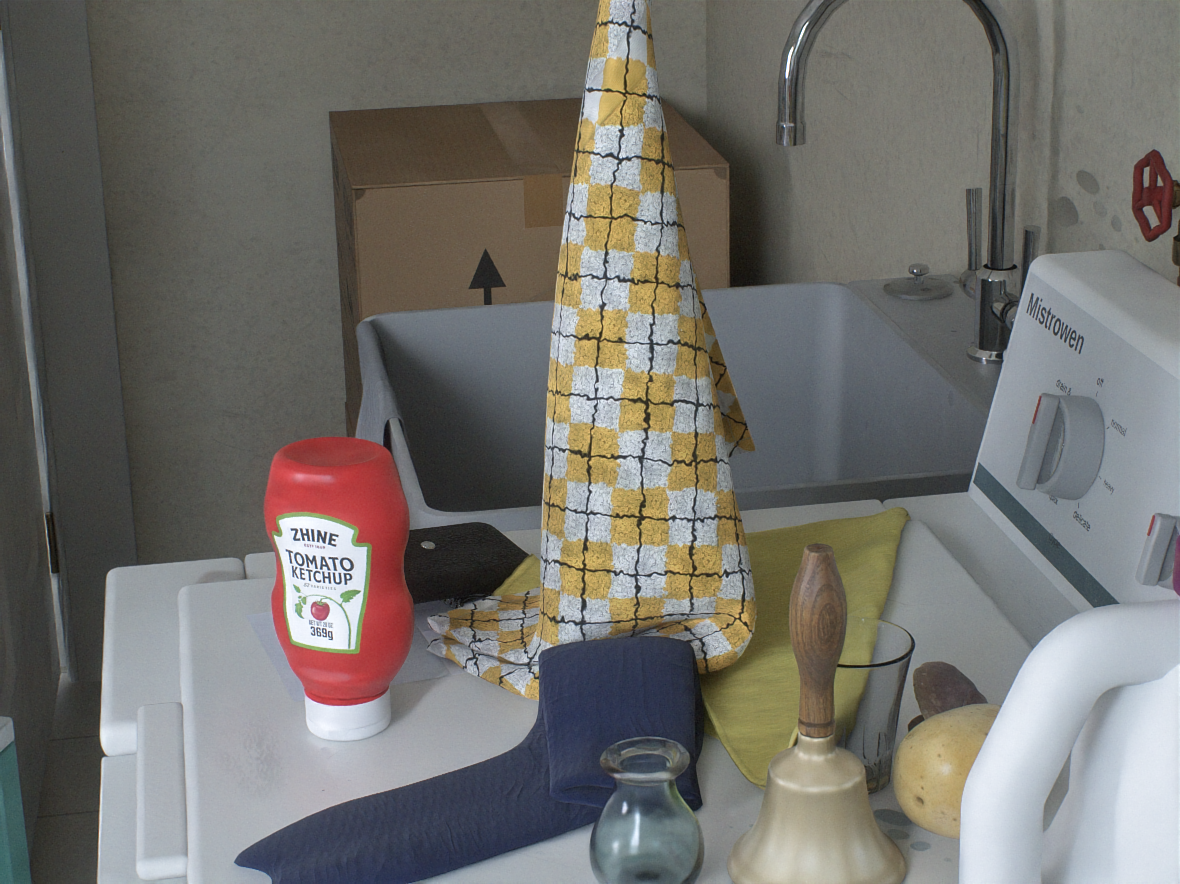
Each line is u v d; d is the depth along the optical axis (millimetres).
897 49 2505
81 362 3376
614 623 1256
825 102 2803
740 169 3261
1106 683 787
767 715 1237
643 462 1232
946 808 1086
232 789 1184
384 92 3349
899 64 2503
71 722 3404
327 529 1185
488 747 1221
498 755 1199
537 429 2331
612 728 1187
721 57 3320
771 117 3066
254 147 3341
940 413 2061
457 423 2315
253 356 3439
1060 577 1452
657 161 1230
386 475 1187
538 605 1344
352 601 1199
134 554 3484
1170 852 785
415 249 2879
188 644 1354
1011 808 793
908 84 2477
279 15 3287
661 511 1235
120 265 3361
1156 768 784
